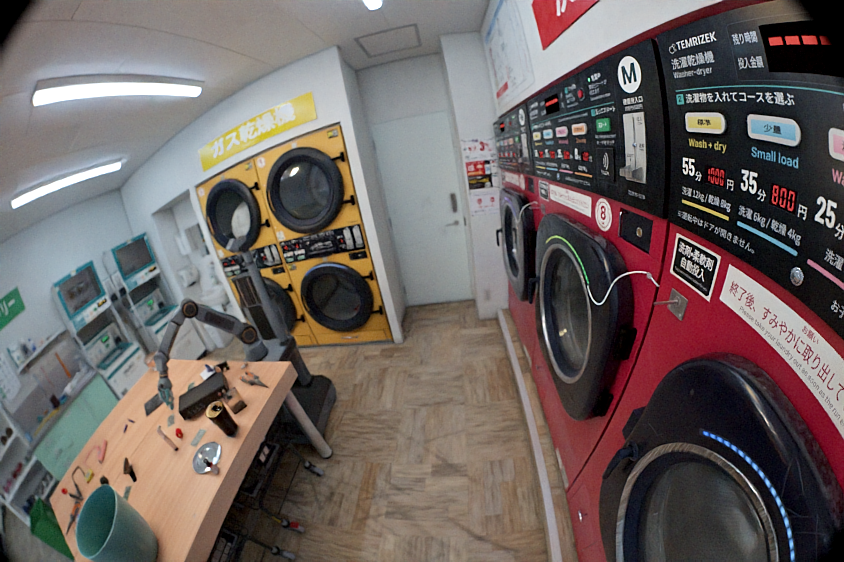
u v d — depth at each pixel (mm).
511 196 1498
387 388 2074
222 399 1071
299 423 1357
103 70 361
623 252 576
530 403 1565
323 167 1790
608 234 640
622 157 470
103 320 1740
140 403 1056
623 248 573
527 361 1900
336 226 2072
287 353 1542
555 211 1026
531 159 1152
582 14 384
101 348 1608
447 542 995
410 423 1738
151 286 2570
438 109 2112
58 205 980
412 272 2951
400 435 1661
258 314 1555
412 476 1380
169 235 2406
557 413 1206
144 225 2172
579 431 910
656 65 242
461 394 1887
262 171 1872
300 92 1548
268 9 710
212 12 531
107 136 873
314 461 1537
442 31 1408
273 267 2305
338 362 2466
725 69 107
